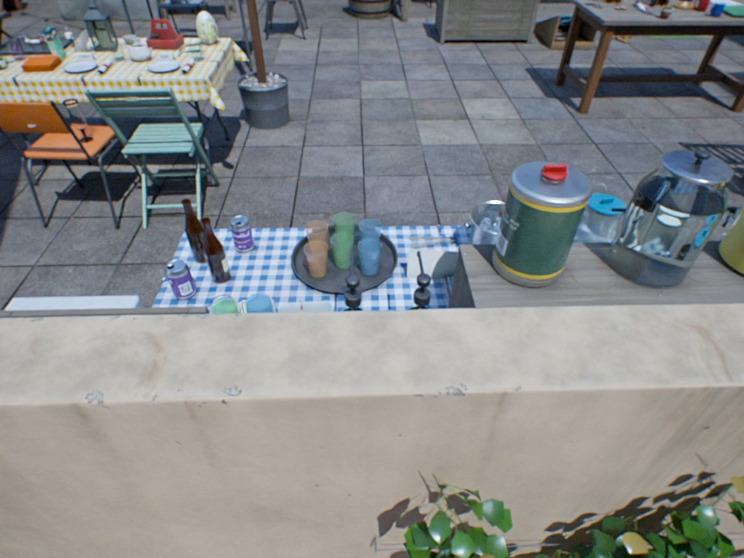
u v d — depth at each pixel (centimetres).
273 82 386.9
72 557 125.5
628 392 81.3
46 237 286.9
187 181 335.3
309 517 112.8
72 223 297.5
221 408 79.7
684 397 82.8
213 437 86.2
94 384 79.3
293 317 90.9
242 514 110.5
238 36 585.2
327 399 79.2
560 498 110.6
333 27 617.3
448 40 580.4
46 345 85.3
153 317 90.5
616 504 114.1
